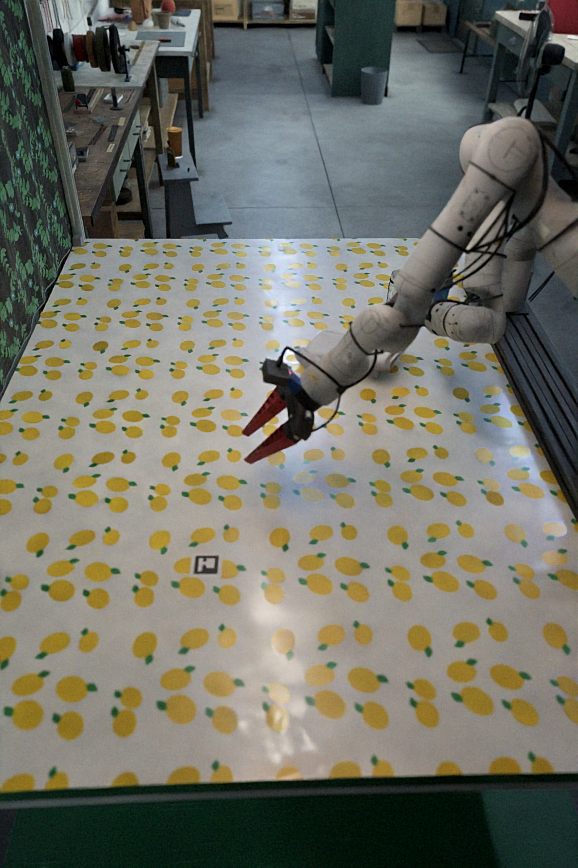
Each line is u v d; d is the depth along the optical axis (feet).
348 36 21.171
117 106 10.661
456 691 3.377
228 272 6.737
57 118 6.427
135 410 5.042
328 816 4.885
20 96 5.796
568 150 15.955
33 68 6.075
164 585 3.837
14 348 5.505
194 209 13.035
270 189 16.092
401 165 17.440
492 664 3.492
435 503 4.354
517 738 3.205
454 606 3.757
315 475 4.536
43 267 6.309
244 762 3.100
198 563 3.957
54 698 3.323
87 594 3.785
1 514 4.234
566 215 3.479
